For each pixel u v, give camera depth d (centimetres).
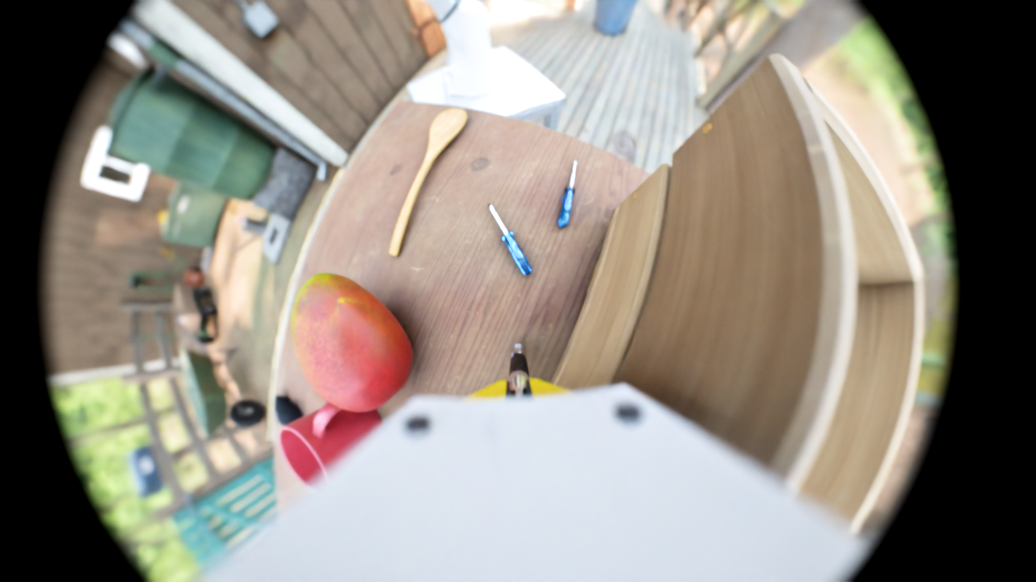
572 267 19.3
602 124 98.5
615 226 15.4
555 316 19.1
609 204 19.3
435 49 112.7
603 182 19.5
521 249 19.9
